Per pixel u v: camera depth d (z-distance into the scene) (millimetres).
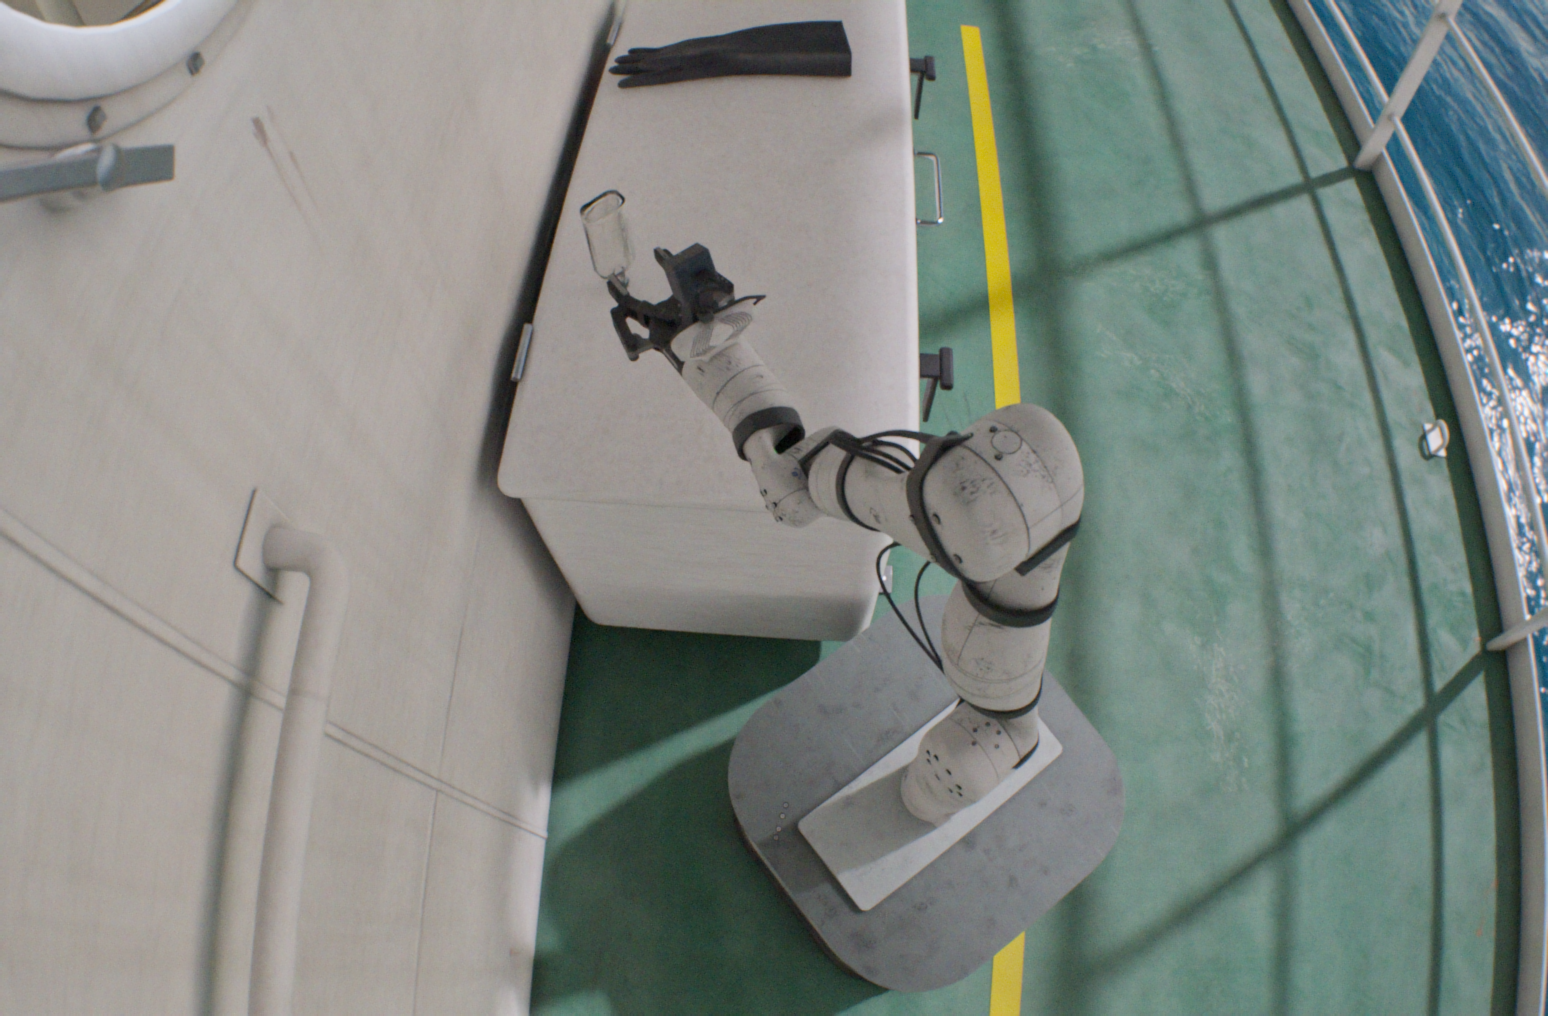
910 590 1653
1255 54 2318
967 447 590
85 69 338
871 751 1245
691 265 857
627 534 1202
